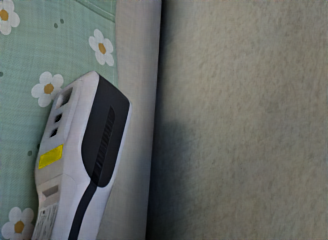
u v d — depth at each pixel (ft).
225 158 2.331
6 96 2.280
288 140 2.139
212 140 2.413
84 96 2.200
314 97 2.117
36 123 2.312
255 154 2.229
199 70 2.605
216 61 2.547
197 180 2.399
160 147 2.621
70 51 2.495
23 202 2.185
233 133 2.344
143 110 2.616
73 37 2.524
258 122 2.271
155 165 2.605
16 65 2.343
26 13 2.438
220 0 2.653
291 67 2.241
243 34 2.483
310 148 2.057
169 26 2.851
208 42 2.622
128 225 2.398
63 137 2.138
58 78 2.425
